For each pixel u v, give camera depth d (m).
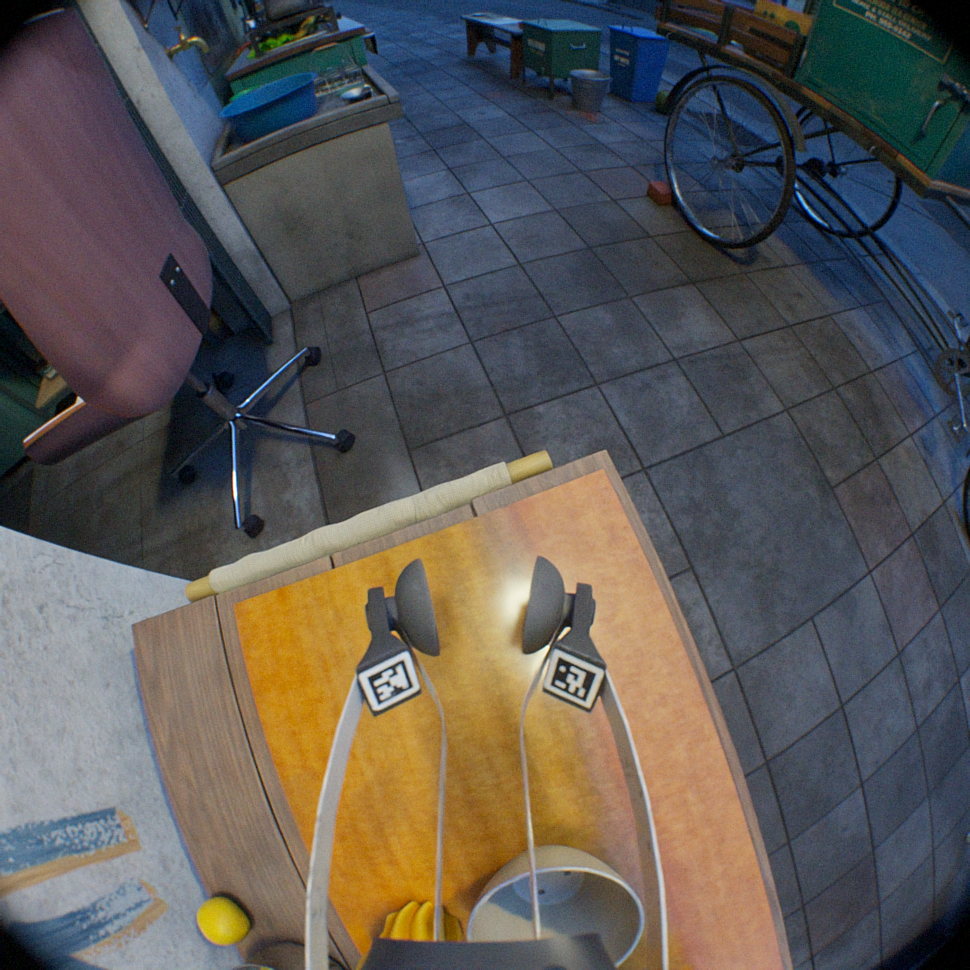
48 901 0.083
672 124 1.182
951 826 0.513
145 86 0.496
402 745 0.246
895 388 1.111
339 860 0.214
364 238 1.287
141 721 0.276
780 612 0.909
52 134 0.224
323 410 1.224
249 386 1.291
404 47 3.043
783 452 1.063
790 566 0.948
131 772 0.232
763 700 0.836
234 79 0.894
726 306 1.269
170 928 0.157
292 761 0.243
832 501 0.995
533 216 1.494
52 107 0.202
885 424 1.064
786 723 0.804
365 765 0.241
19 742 0.142
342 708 0.256
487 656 0.264
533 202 1.533
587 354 1.223
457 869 0.210
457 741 0.245
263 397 1.267
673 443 1.099
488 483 0.375
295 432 1.070
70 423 0.500
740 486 1.040
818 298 1.278
